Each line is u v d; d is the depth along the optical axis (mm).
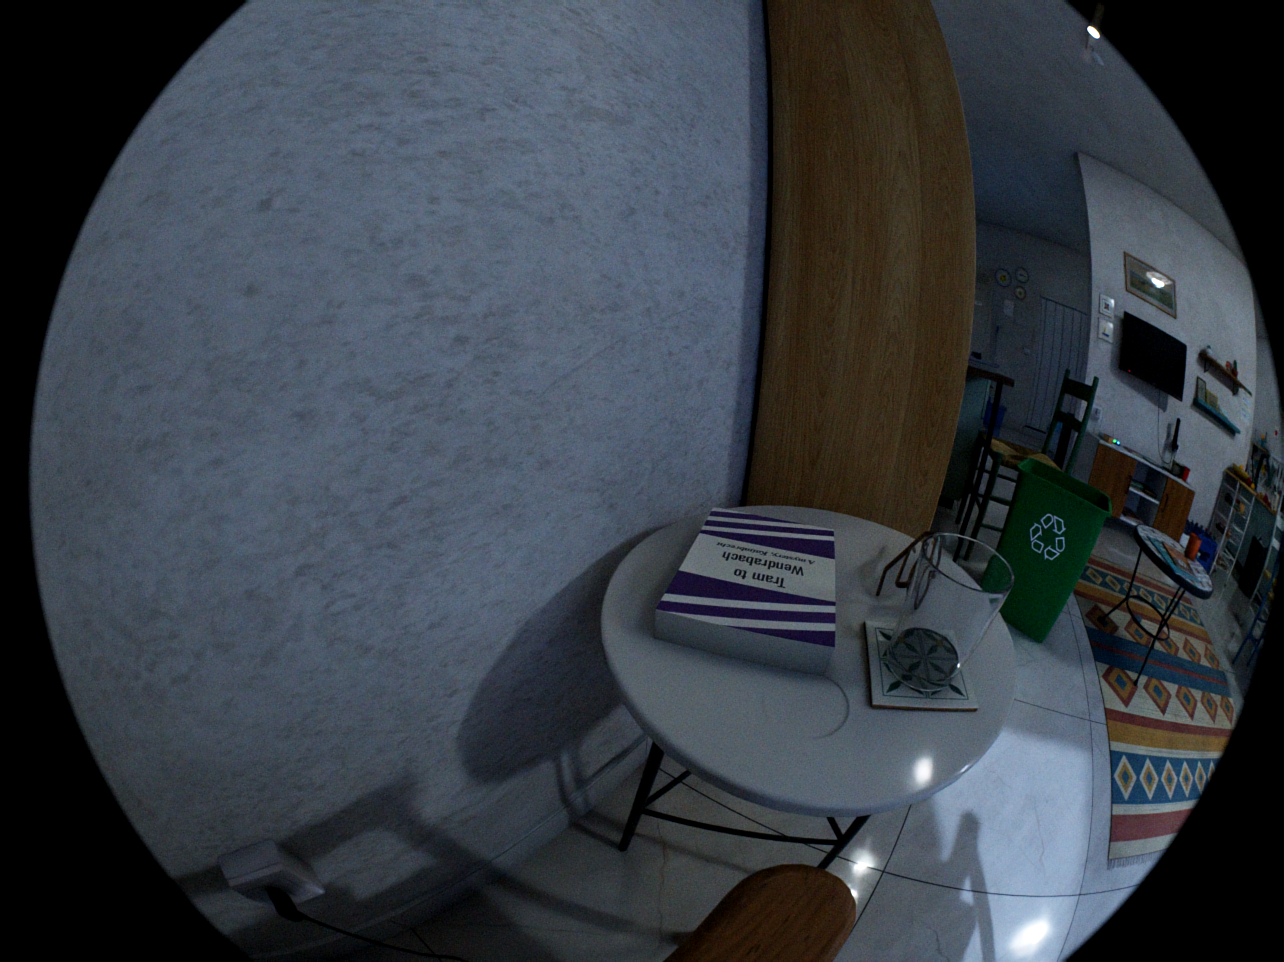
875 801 165
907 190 382
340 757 221
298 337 162
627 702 253
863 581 374
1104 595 1003
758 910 98
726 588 318
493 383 287
